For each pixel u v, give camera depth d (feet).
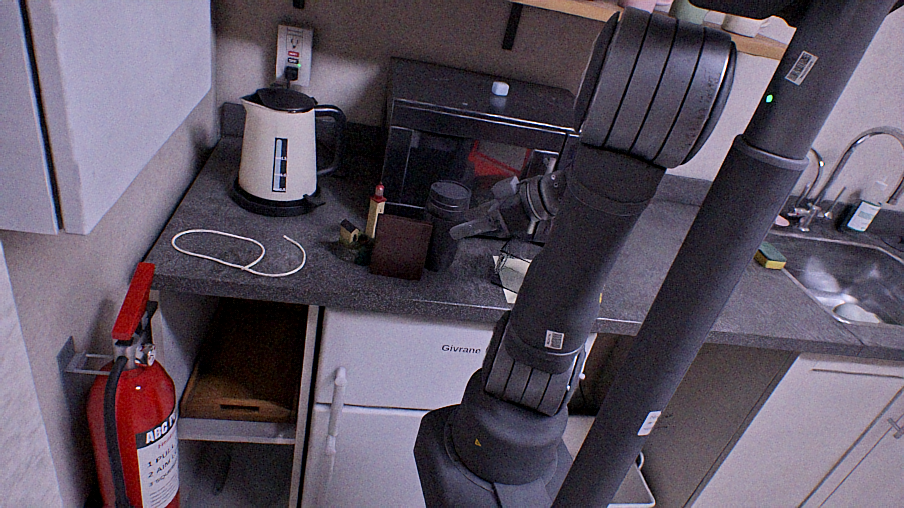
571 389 2.270
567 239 1.708
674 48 1.242
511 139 3.609
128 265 2.992
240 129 4.598
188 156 3.889
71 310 2.385
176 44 1.791
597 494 1.901
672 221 5.040
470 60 4.558
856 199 5.743
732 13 1.244
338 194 4.143
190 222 3.434
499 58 4.575
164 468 2.693
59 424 2.402
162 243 3.198
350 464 4.085
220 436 3.921
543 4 3.604
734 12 1.238
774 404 4.242
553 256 1.804
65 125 1.175
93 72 1.245
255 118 3.466
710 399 4.805
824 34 1.172
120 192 1.481
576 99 1.393
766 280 4.428
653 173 1.425
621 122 1.307
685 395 5.136
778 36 4.732
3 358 0.733
